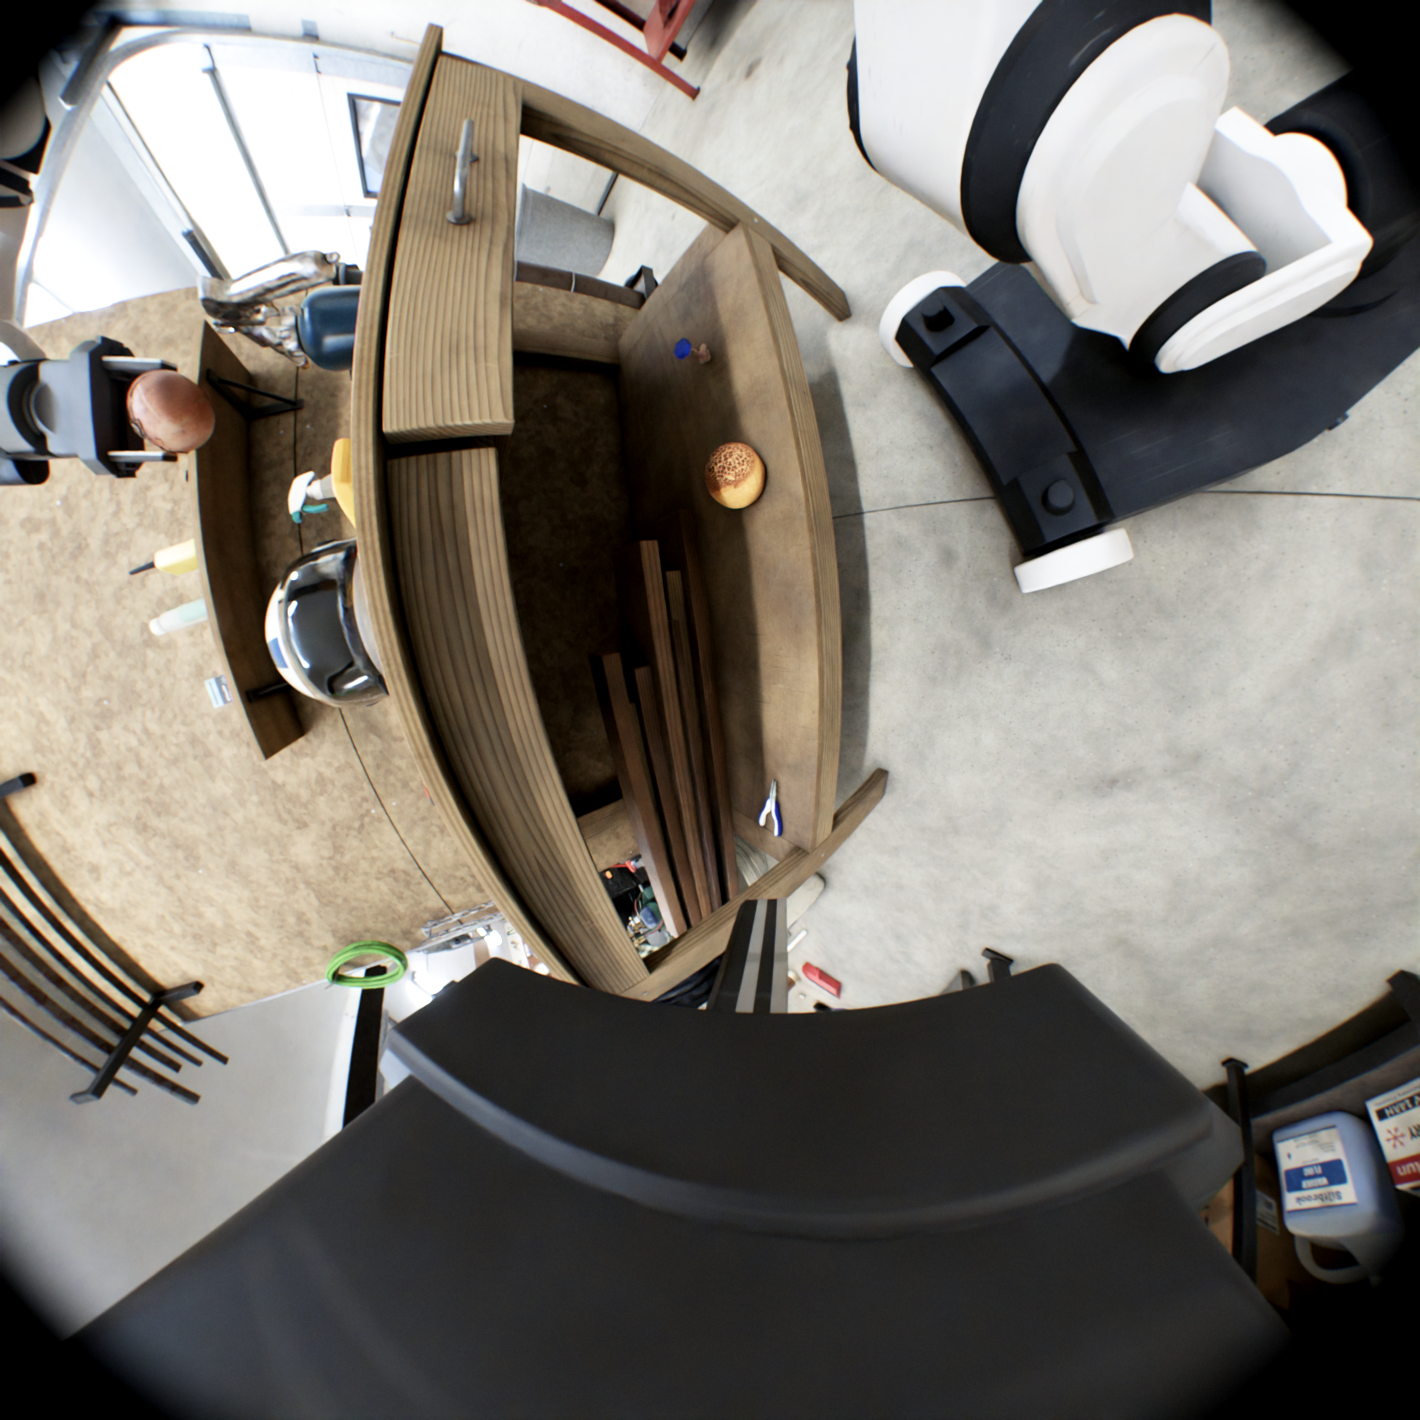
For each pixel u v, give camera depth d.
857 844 0.957
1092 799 0.359
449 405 0.138
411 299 0.088
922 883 0.759
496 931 4.277
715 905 0.848
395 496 0.147
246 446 0.197
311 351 0.119
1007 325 0.180
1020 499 0.278
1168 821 0.220
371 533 0.132
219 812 0.258
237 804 0.290
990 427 0.272
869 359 0.465
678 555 0.615
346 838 0.469
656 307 0.438
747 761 0.687
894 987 0.892
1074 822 0.392
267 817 0.339
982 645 0.529
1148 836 0.252
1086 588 0.321
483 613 0.208
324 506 0.303
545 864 0.268
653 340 0.489
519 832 0.249
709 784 0.774
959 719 0.610
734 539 0.532
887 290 0.340
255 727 0.262
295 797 0.388
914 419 0.466
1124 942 0.257
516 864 0.250
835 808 1.008
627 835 0.973
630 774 0.654
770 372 0.343
